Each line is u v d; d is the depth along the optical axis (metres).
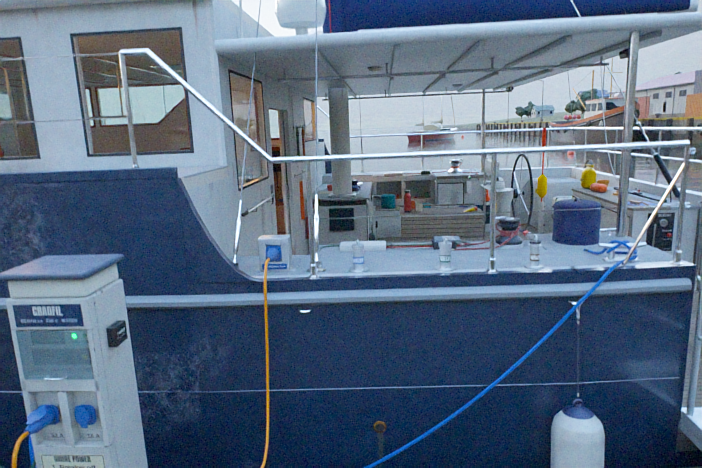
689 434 2.922
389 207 8.381
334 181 7.248
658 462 3.061
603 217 5.872
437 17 6.590
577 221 3.329
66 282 2.115
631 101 3.353
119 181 2.784
